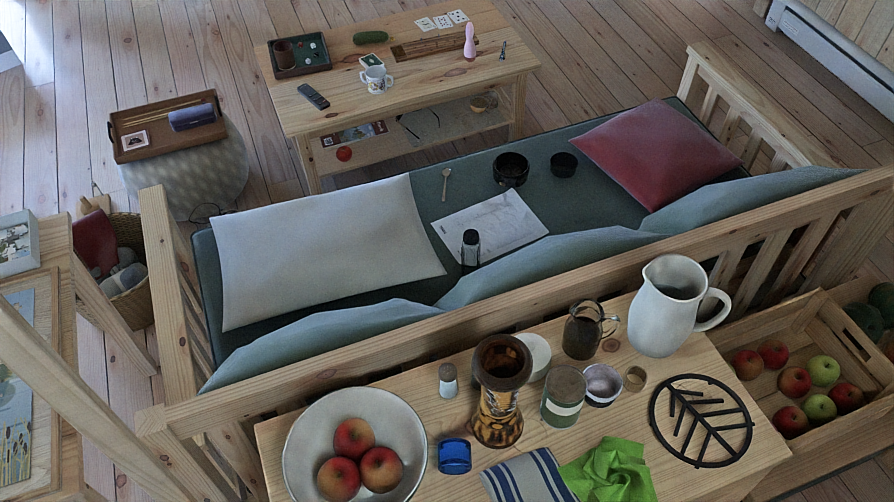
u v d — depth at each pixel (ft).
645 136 6.973
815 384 5.443
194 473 4.575
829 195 5.156
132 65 10.835
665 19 11.469
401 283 6.085
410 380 4.290
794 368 5.362
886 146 9.461
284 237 6.142
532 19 11.515
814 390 5.458
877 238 6.056
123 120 8.357
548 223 6.720
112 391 7.233
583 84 10.400
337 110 7.914
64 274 5.261
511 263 5.117
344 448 3.747
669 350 4.244
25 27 11.562
